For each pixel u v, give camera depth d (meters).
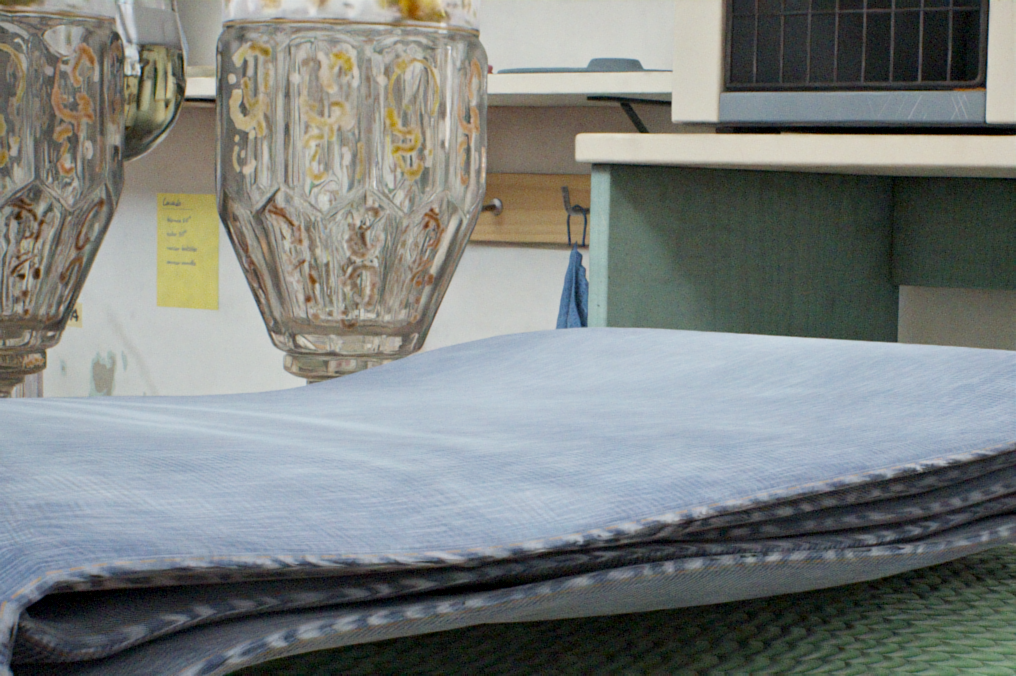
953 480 0.348
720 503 0.293
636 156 1.800
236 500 0.259
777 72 1.884
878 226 2.168
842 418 0.356
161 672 0.234
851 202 2.127
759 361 0.408
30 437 0.279
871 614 0.366
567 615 0.298
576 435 0.326
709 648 0.360
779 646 0.356
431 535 0.263
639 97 2.167
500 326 2.508
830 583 0.333
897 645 0.350
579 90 2.119
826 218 2.095
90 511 0.241
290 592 0.254
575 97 2.201
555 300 2.464
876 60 2.005
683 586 0.302
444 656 0.373
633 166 1.859
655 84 2.072
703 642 0.363
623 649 0.366
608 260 1.842
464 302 2.534
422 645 0.378
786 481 0.305
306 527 0.255
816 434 0.338
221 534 0.243
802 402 0.372
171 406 0.354
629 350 0.428
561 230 2.432
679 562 0.295
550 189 2.437
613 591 0.289
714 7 1.750
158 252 2.791
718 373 0.402
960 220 2.148
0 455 0.261
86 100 0.548
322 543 0.250
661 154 1.787
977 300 2.188
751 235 2.000
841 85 1.696
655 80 2.072
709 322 1.959
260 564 0.239
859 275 2.147
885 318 2.190
